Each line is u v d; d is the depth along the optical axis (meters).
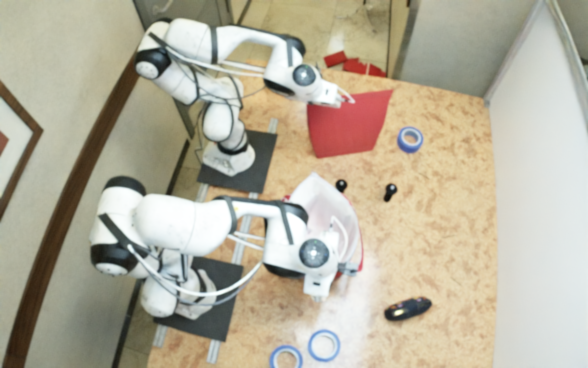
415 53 2.117
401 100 1.757
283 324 1.309
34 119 1.054
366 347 1.263
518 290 1.160
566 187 0.970
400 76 2.320
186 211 0.721
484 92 2.241
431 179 1.561
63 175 1.289
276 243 0.871
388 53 2.775
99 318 1.655
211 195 1.549
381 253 1.421
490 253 1.402
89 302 1.559
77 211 1.411
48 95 1.124
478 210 1.489
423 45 2.046
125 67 1.569
